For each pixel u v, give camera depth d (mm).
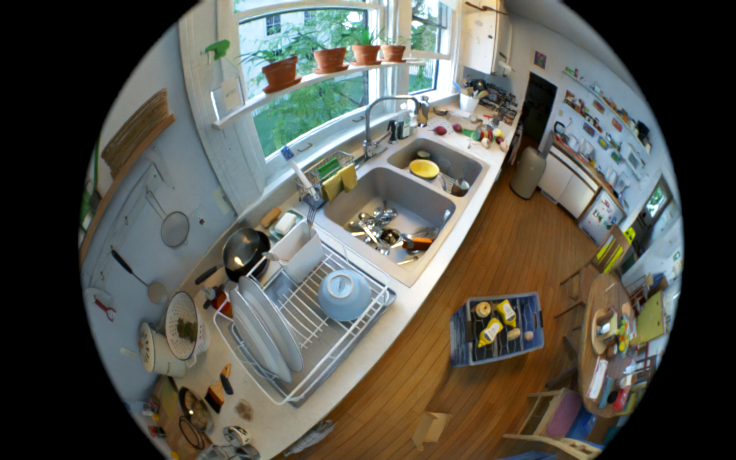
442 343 1355
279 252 547
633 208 849
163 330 389
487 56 1026
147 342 229
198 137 346
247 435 282
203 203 488
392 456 833
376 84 897
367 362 505
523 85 1651
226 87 264
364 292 547
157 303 352
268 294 596
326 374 475
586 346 544
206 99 278
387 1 397
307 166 791
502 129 1355
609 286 713
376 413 1066
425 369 1253
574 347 1020
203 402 297
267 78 364
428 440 899
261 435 319
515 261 1714
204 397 337
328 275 555
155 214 305
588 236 1890
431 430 963
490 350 1043
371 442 916
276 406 400
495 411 982
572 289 1498
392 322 569
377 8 435
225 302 446
